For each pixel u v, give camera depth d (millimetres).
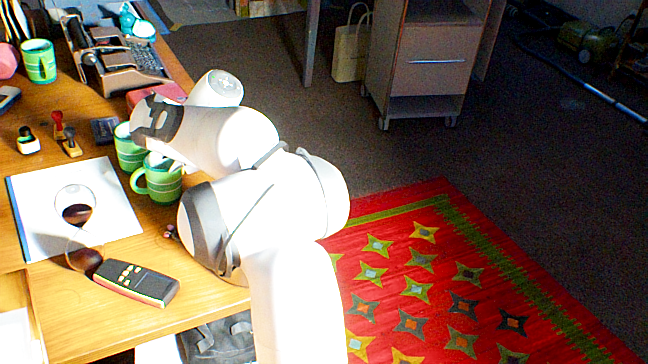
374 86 3229
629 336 2231
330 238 2499
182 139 891
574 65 4035
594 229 2701
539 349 2143
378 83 3165
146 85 1828
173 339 1504
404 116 3129
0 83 1821
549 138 3277
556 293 2366
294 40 3959
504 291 2350
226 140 770
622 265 2531
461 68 3022
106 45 1946
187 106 916
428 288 2328
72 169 1525
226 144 770
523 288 2372
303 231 744
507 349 2131
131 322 1177
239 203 712
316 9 3201
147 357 1457
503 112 3456
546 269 2472
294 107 3298
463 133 3240
